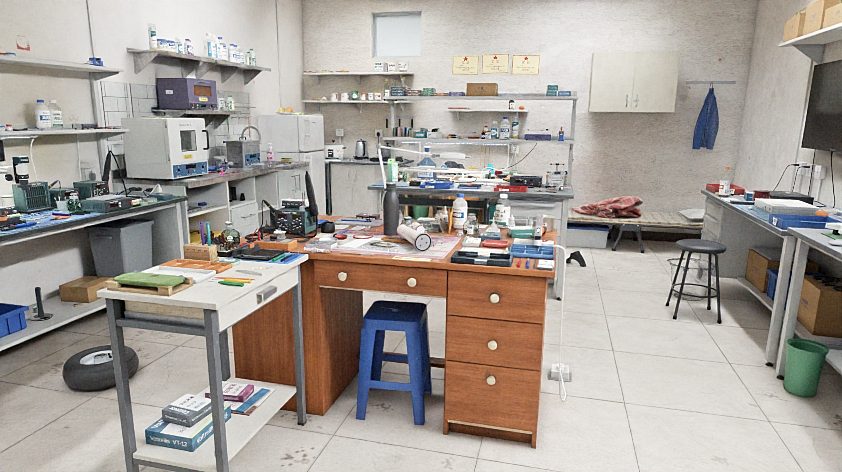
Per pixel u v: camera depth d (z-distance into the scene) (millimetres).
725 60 5423
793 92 4309
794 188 4176
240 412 2104
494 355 2123
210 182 3907
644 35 5554
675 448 2196
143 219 3825
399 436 2260
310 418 2388
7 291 3143
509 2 5806
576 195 6055
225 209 4213
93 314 3599
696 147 5558
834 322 2862
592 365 2927
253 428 2008
